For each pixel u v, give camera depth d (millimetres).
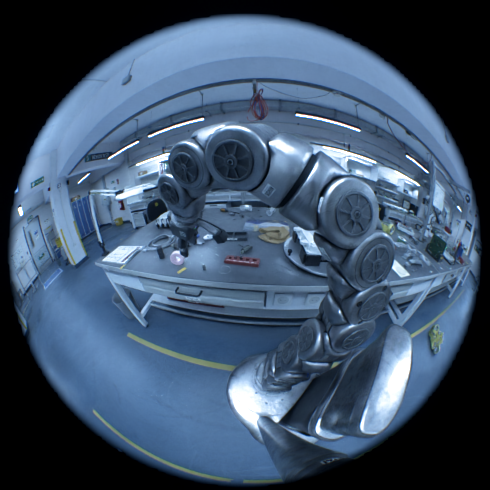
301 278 553
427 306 793
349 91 522
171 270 618
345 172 114
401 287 490
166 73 420
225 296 622
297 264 595
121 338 939
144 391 563
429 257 551
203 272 607
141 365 766
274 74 602
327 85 578
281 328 1184
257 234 930
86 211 3605
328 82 522
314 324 228
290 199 134
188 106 2038
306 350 209
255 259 654
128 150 3012
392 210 2434
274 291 593
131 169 3441
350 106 1396
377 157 2450
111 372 579
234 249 771
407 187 2482
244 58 386
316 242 173
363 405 68
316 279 541
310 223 140
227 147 114
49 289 1021
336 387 193
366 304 137
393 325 169
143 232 1079
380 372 102
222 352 997
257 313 1145
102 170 3328
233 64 466
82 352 566
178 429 352
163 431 291
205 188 194
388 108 402
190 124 2689
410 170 2055
